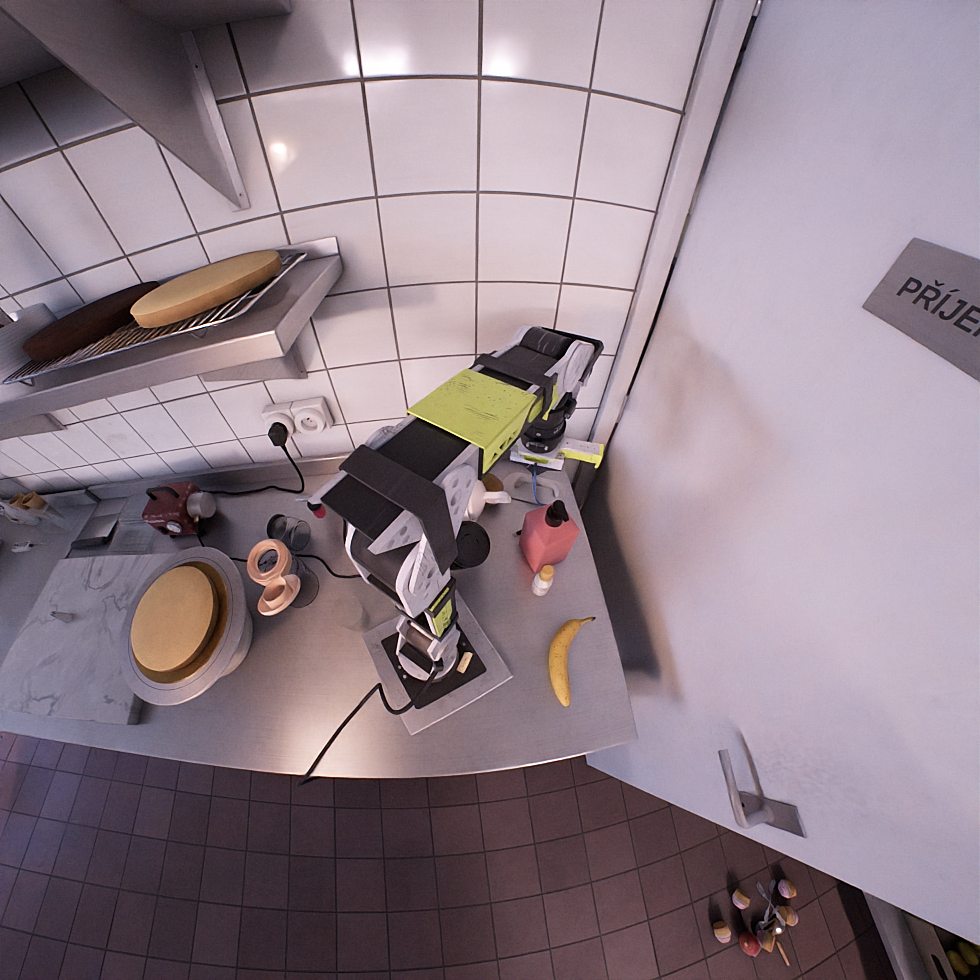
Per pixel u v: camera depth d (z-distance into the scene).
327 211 0.360
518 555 0.696
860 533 0.234
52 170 0.207
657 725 0.625
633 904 0.732
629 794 0.992
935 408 0.160
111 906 0.565
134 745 0.383
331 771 0.423
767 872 0.739
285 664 0.528
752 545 0.396
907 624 0.184
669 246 0.438
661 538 0.649
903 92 0.118
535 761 0.455
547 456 0.455
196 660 0.402
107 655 0.448
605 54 0.233
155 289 0.283
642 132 0.305
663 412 0.603
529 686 0.536
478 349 0.606
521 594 0.644
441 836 0.901
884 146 0.143
